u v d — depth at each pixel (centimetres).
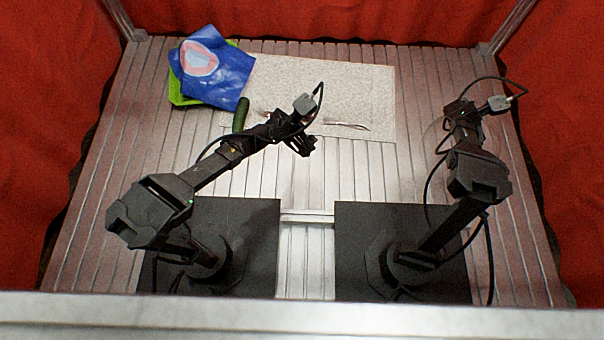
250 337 14.9
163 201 51.3
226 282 87.2
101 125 113.8
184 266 81.8
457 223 61.7
